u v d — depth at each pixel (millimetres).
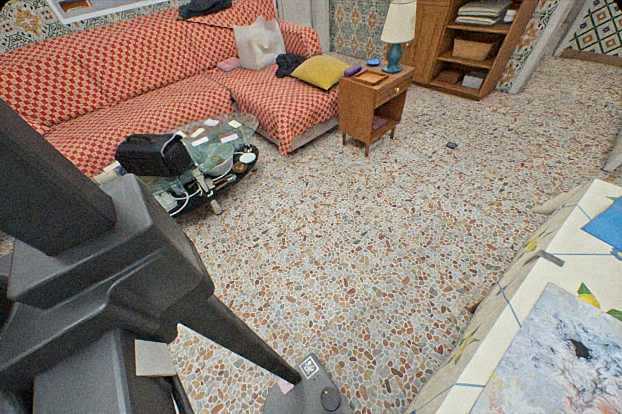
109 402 123
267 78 2123
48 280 127
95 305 136
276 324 1213
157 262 155
